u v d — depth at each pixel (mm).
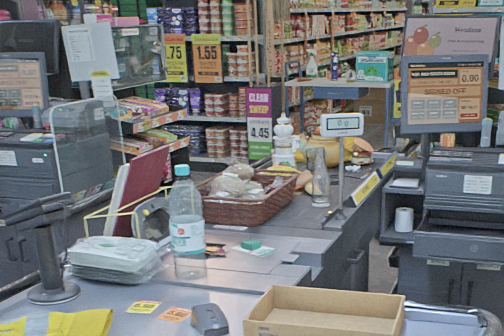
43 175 3013
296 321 1479
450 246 2272
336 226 2064
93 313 1470
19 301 1610
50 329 1421
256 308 1423
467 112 2712
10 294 1601
